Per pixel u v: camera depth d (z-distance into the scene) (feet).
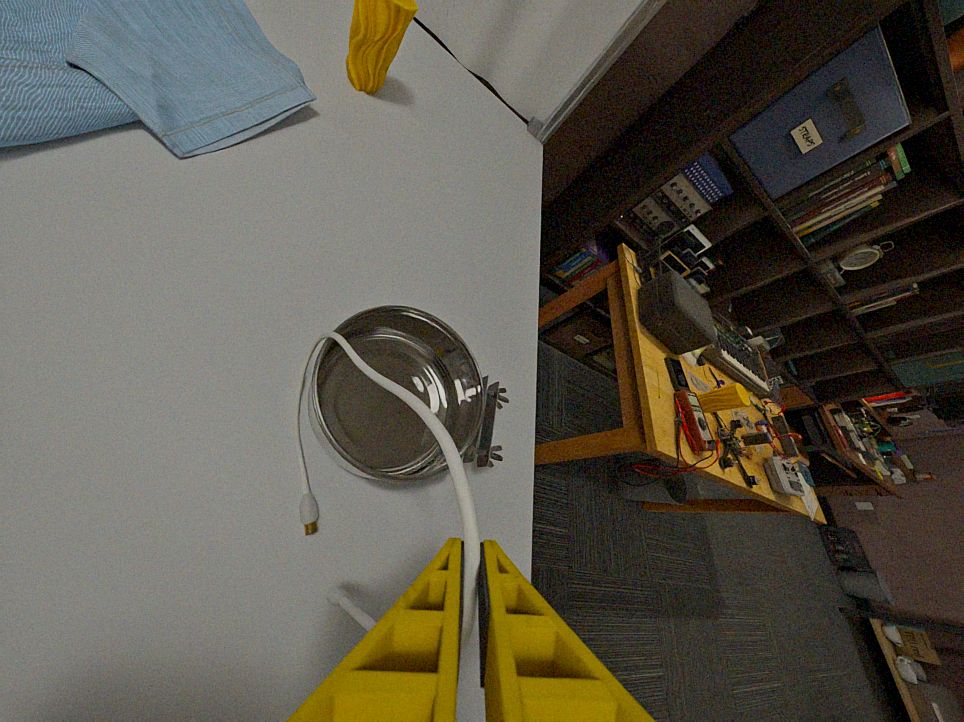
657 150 3.367
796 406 6.947
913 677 8.284
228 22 1.227
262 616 0.725
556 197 4.889
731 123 2.783
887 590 9.754
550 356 6.026
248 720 0.659
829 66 2.446
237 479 0.788
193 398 0.798
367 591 0.853
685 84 3.423
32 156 0.798
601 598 4.585
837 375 5.801
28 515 0.601
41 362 0.680
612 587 4.778
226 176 1.057
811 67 2.429
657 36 3.388
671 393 3.009
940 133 2.865
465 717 0.874
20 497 0.604
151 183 0.924
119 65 0.918
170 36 1.089
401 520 0.967
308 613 0.771
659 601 5.234
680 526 6.362
